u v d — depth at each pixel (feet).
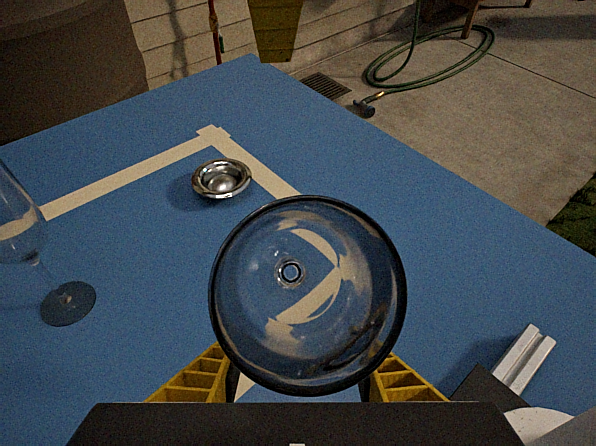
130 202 1.844
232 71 2.654
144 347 1.393
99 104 3.089
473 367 1.385
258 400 1.290
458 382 1.349
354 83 7.307
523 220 1.851
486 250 1.727
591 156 6.124
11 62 2.546
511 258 1.703
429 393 0.398
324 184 1.966
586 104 7.098
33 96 2.737
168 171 1.991
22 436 1.200
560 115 6.839
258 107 2.387
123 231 1.730
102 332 1.424
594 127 6.637
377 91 7.152
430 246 1.732
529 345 1.357
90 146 2.098
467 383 1.229
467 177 5.711
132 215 1.792
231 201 1.869
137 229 1.740
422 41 8.458
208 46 5.926
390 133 6.340
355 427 0.261
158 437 0.251
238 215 1.813
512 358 1.307
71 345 1.389
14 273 1.573
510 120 6.690
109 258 1.635
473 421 0.268
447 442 0.250
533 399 1.321
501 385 1.228
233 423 0.263
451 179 2.021
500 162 5.956
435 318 1.505
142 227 1.748
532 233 1.801
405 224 1.811
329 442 0.249
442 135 6.351
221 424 0.262
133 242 1.693
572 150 6.207
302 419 0.267
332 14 7.268
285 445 0.246
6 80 2.598
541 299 1.575
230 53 6.266
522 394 1.330
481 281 1.621
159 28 5.289
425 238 1.760
